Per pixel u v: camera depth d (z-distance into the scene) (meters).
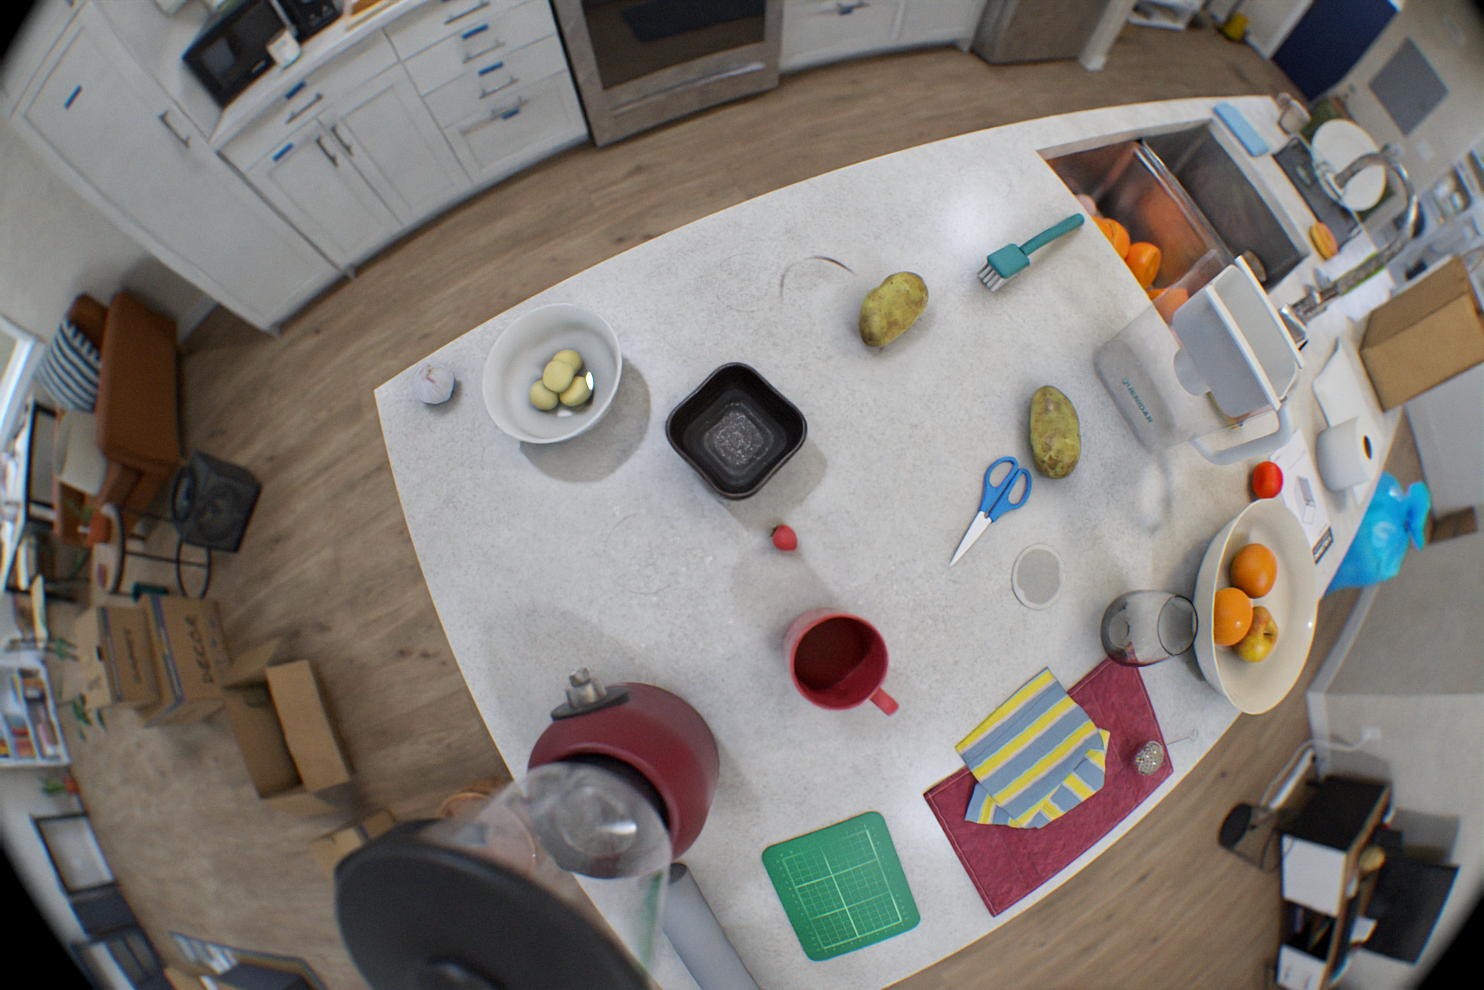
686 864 0.437
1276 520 0.469
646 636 0.496
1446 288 0.333
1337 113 1.204
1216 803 1.181
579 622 0.498
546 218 1.675
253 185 0.985
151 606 0.930
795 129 1.789
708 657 0.493
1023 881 0.422
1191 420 0.562
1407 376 0.491
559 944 0.122
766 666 0.491
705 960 0.361
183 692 0.921
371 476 1.444
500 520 0.520
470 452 0.537
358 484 1.437
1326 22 1.549
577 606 0.501
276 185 1.040
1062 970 1.040
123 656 0.721
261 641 1.284
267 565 1.354
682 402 0.495
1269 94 2.353
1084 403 0.563
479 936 0.119
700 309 0.580
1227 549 0.503
